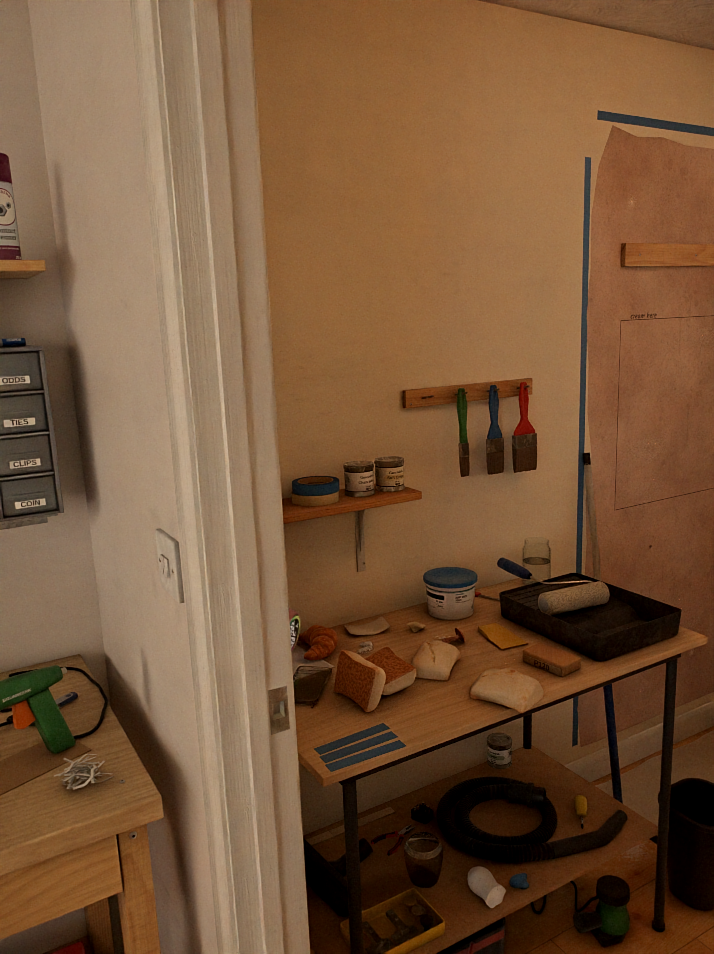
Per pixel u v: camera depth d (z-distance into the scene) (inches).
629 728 103.19
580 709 97.39
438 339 77.14
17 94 55.17
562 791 81.63
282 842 42.05
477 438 81.77
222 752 39.25
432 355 77.09
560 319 84.95
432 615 76.76
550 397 86.10
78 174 48.63
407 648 69.80
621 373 90.80
